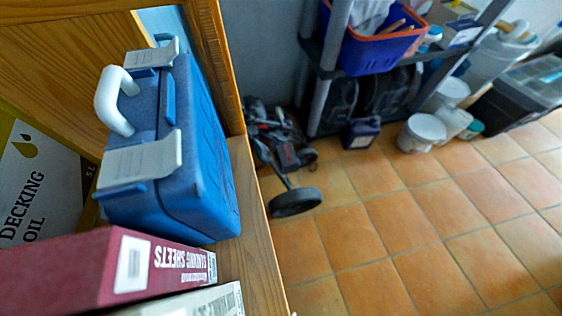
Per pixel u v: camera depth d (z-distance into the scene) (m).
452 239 1.121
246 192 0.357
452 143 1.463
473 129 1.379
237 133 0.423
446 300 0.977
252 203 0.346
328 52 0.885
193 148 0.159
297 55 1.318
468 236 1.128
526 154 1.401
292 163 1.090
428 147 1.381
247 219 0.332
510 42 1.359
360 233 1.147
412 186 1.292
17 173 0.232
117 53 0.322
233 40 1.137
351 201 1.248
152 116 0.177
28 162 0.245
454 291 0.995
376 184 1.305
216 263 0.299
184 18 0.895
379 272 1.044
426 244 1.111
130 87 0.184
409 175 1.334
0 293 0.098
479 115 1.463
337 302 0.981
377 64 0.896
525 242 1.106
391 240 1.125
